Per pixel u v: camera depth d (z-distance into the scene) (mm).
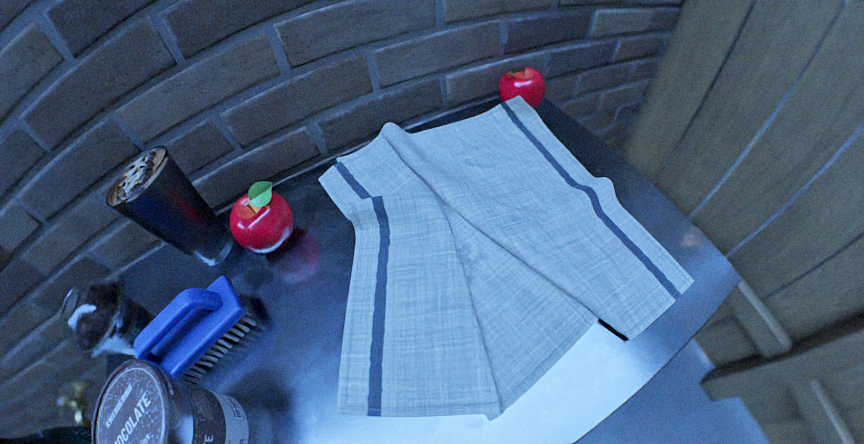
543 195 347
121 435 122
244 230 273
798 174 394
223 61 245
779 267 496
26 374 284
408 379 242
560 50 455
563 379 234
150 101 224
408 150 374
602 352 243
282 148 363
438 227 317
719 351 748
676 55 547
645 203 334
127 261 331
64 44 127
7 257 179
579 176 362
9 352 236
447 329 257
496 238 305
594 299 258
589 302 259
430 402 231
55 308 277
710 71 490
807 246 415
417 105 423
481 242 316
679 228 310
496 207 330
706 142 584
